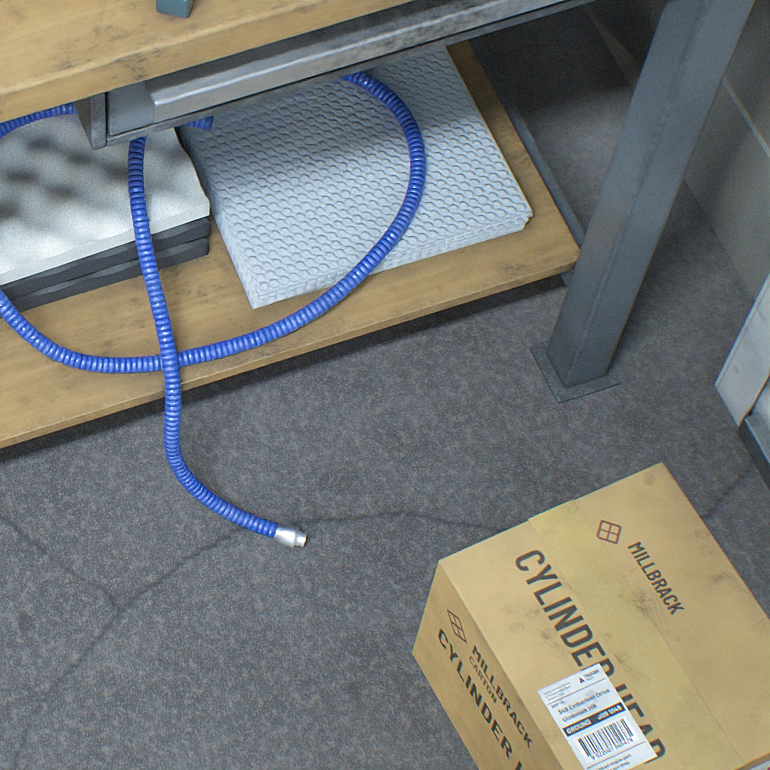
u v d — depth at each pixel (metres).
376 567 2.272
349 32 1.617
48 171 2.223
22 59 1.504
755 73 2.252
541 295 2.429
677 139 1.960
